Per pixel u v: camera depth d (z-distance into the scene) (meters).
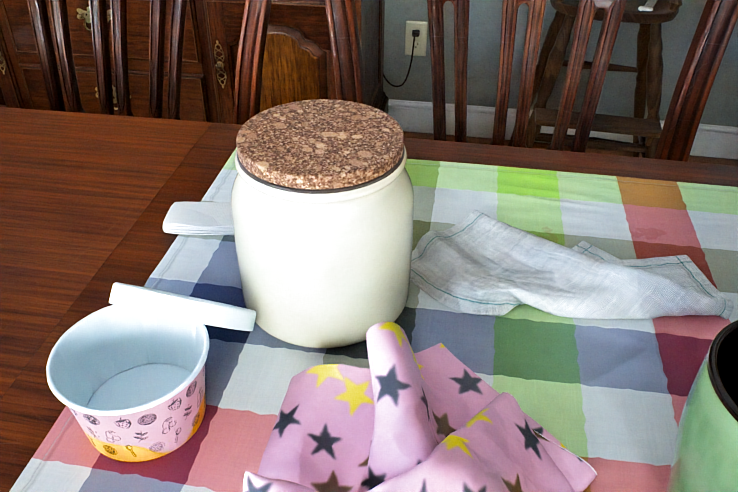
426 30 2.191
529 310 0.487
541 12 0.849
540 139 1.889
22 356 0.450
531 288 0.483
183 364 0.430
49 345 0.458
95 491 0.367
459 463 0.308
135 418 0.354
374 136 0.418
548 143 2.338
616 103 2.230
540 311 0.486
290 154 0.399
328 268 0.408
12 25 1.894
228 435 0.398
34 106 2.043
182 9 0.911
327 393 0.399
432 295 0.498
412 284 0.510
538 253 0.527
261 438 0.397
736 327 0.295
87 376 0.408
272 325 0.448
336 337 0.442
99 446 0.378
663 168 0.653
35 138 0.699
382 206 0.407
